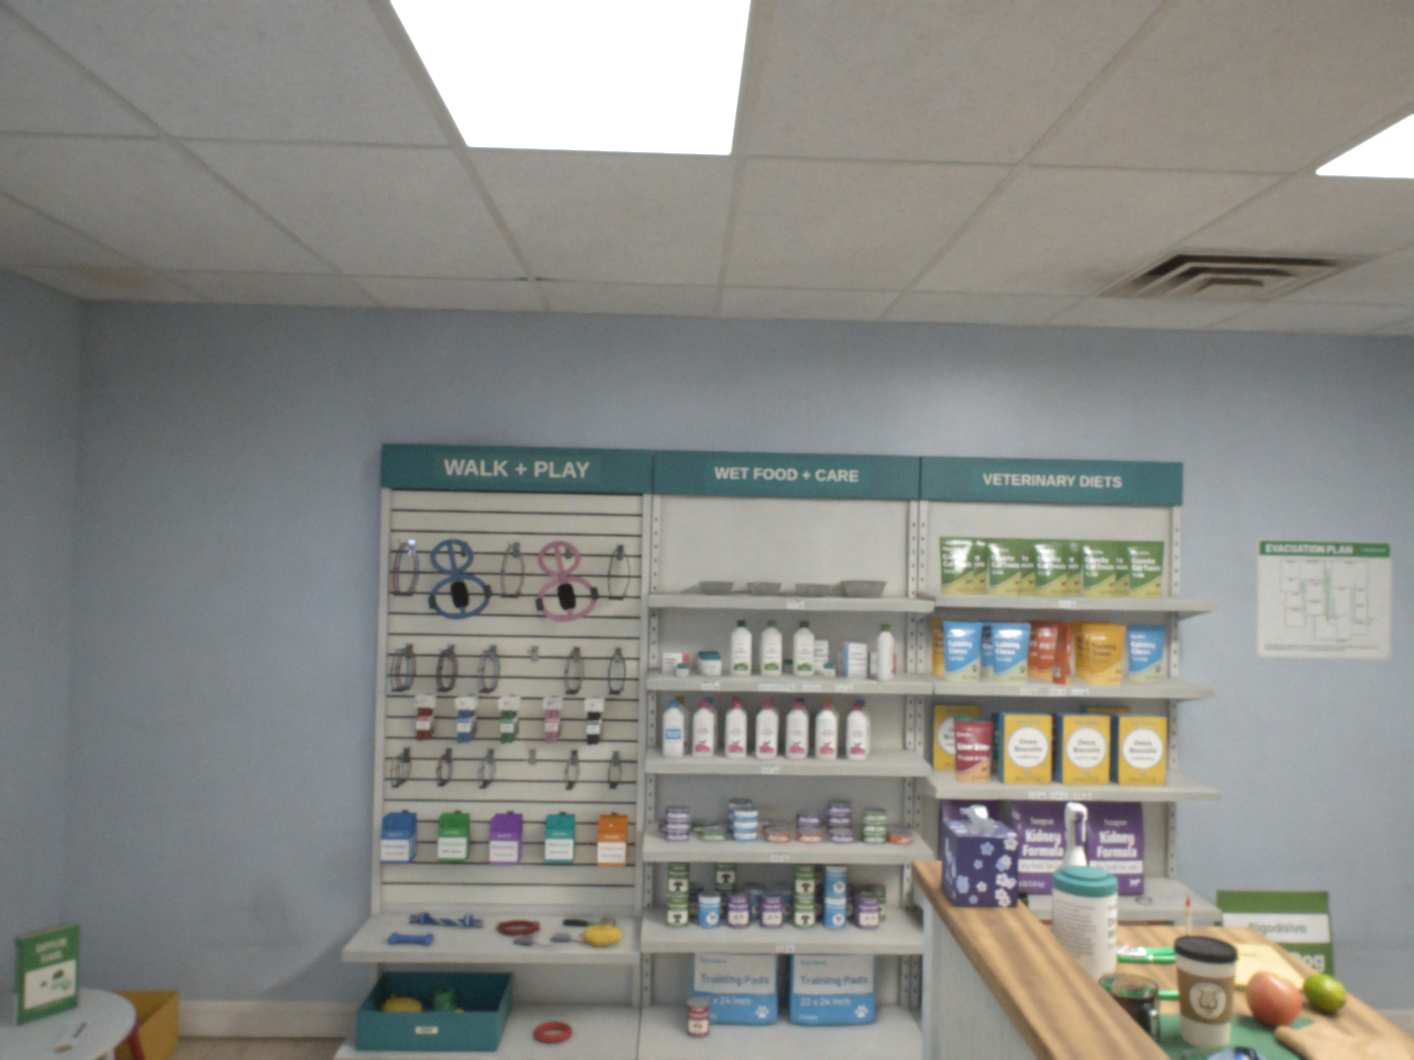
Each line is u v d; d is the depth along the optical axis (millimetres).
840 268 3349
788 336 4134
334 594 4064
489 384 4095
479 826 4022
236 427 4061
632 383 4112
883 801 4084
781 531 4088
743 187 2601
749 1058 3632
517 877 4024
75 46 1913
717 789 4065
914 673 4066
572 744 4038
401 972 3964
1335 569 4188
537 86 2036
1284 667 4177
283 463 4065
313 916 4042
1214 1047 1681
